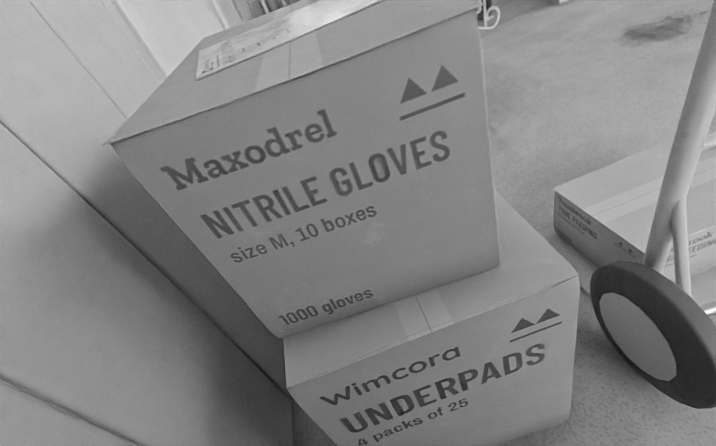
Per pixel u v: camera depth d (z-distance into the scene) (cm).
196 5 123.1
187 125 24.6
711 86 37.1
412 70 24.6
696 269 65.4
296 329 39.4
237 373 53.9
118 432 32.3
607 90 119.4
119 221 42.0
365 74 24.3
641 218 64.0
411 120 26.7
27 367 27.2
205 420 43.3
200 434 41.7
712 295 63.1
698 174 67.6
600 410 56.1
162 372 39.4
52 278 31.6
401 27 24.7
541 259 37.8
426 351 37.0
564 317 38.9
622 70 125.5
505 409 49.0
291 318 38.1
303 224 30.9
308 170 27.8
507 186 99.5
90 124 44.2
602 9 168.4
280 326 38.7
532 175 99.8
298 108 25.0
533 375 45.1
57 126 39.1
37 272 30.6
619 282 51.4
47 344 29.1
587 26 160.3
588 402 57.2
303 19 37.4
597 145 101.0
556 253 37.8
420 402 42.9
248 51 33.5
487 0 206.9
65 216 35.3
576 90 125.2
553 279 35.7
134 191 46.9
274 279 34.3
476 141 28.7
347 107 25.4
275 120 25.2
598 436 53.9
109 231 39.9
